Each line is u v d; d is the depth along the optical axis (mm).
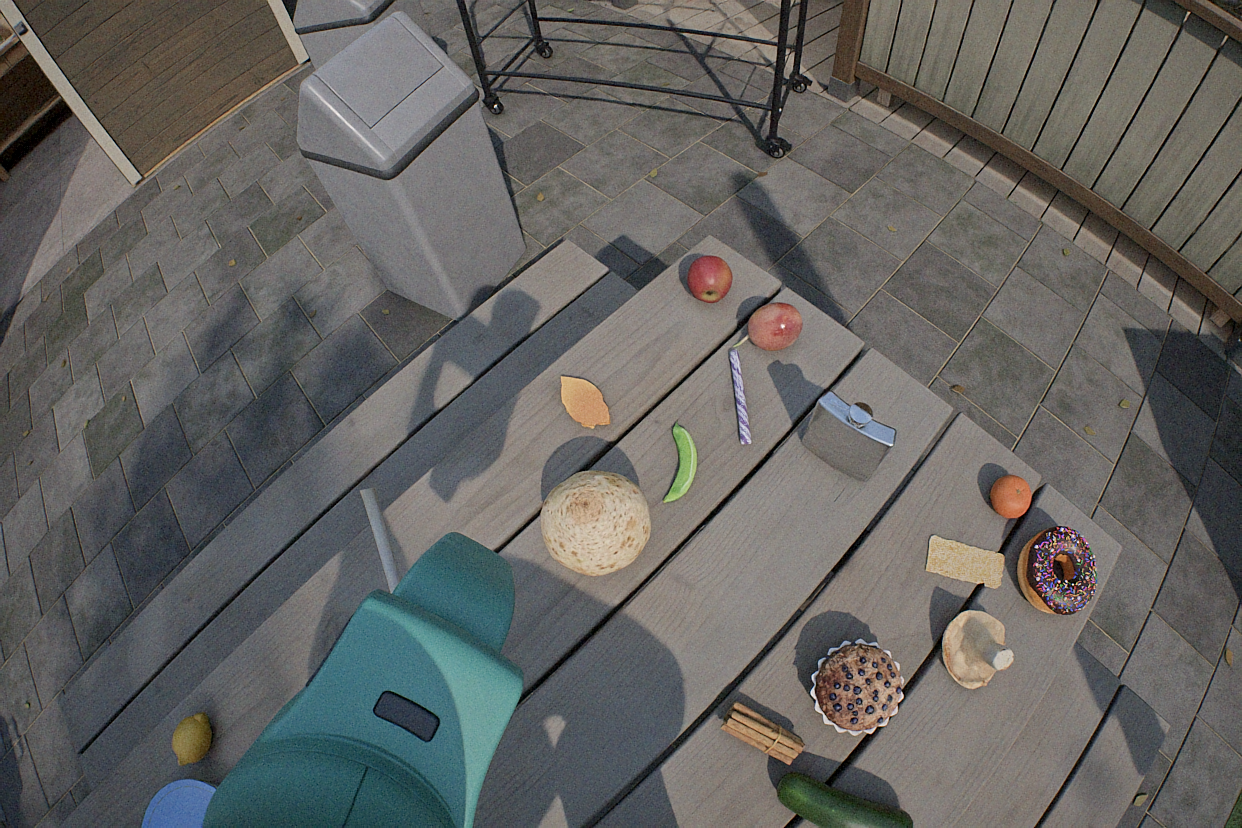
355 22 1700
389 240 1503
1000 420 1488
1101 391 1501
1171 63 1162
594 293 1214
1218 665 1073
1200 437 1393
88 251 2233
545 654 602
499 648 230
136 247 2175
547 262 1266
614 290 1215
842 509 659
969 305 1680
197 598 934
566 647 605
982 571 605
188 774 526
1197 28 1031
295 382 1705
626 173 2043
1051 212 1864
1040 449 1435
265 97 2683
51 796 1034
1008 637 567
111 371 1813
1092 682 766
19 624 1310
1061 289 1691
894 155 2031
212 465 1578
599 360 779
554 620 620
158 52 2113
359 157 1203
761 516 663
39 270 2233
